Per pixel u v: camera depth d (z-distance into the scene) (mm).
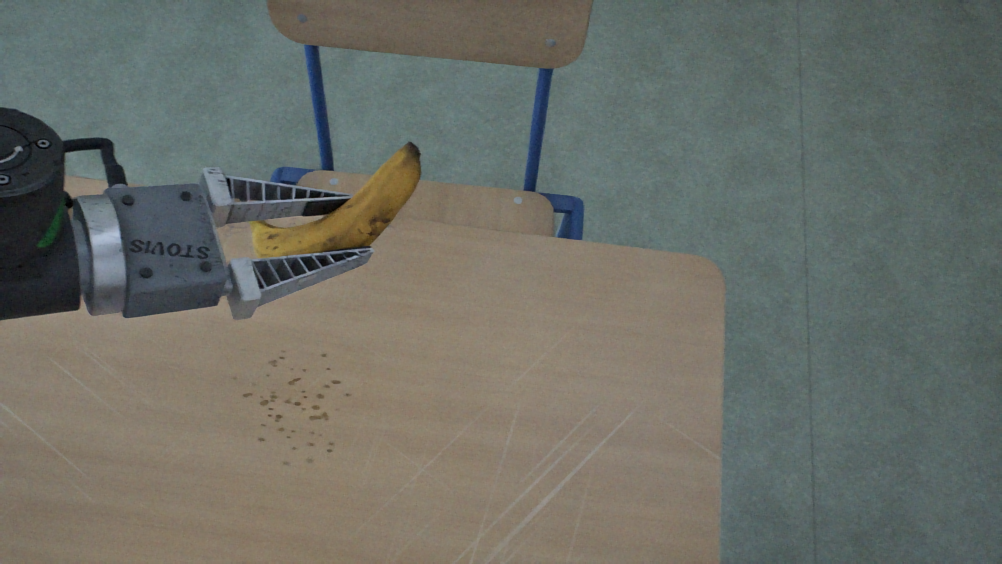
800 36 1881
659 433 762
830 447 1525
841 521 1475
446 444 754
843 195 1727
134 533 718
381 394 770
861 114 1805
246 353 782
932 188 1738
